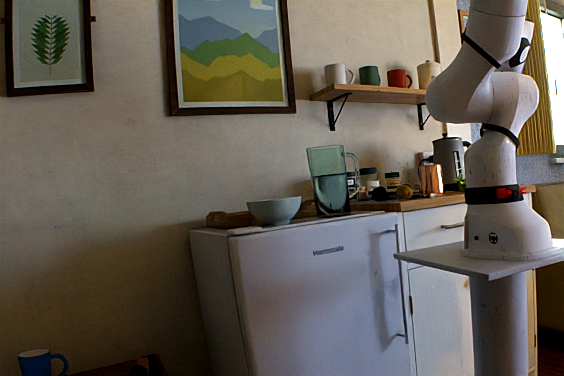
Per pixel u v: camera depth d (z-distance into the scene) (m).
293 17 1.551
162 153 1.301
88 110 1.156
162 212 1.309
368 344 1.148
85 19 1.110
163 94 1.291
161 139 1.296
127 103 1.225
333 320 1.081
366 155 1.775
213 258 1.101
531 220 0.811
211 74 1.374
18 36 1.007
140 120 1.253
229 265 0.983
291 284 1.009
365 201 1.509
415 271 1.292
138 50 1.232
